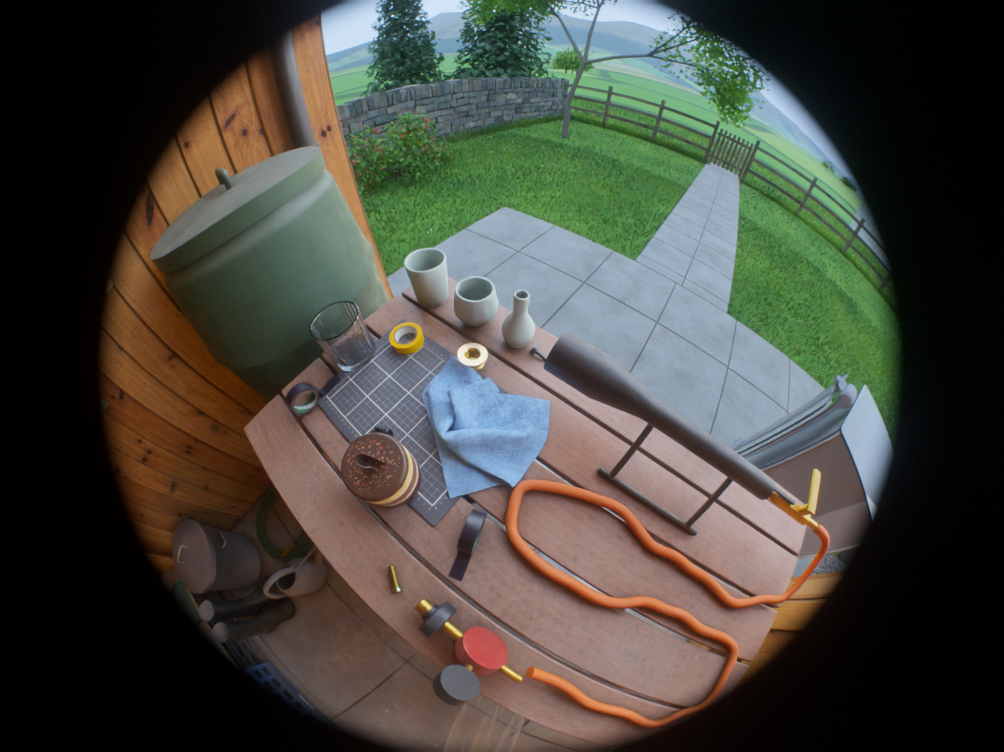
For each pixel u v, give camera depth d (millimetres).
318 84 468
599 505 343
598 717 179
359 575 292
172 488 635
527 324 445
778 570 262
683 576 288
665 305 1906
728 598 247
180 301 317
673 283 2049
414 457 383
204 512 814
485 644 232
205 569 594
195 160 341
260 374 486
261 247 339
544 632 261
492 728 596
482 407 414
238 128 386
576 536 329
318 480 358
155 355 481
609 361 330
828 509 476
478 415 408
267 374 492
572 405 440
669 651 228
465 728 591
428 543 323
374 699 641
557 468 380
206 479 794
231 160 433
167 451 597
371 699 639
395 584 284
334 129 614
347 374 455
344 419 410
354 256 531
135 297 361
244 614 679
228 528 975
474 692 164
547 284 1971
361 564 300
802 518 224
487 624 268
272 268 371
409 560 309
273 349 450
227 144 391
